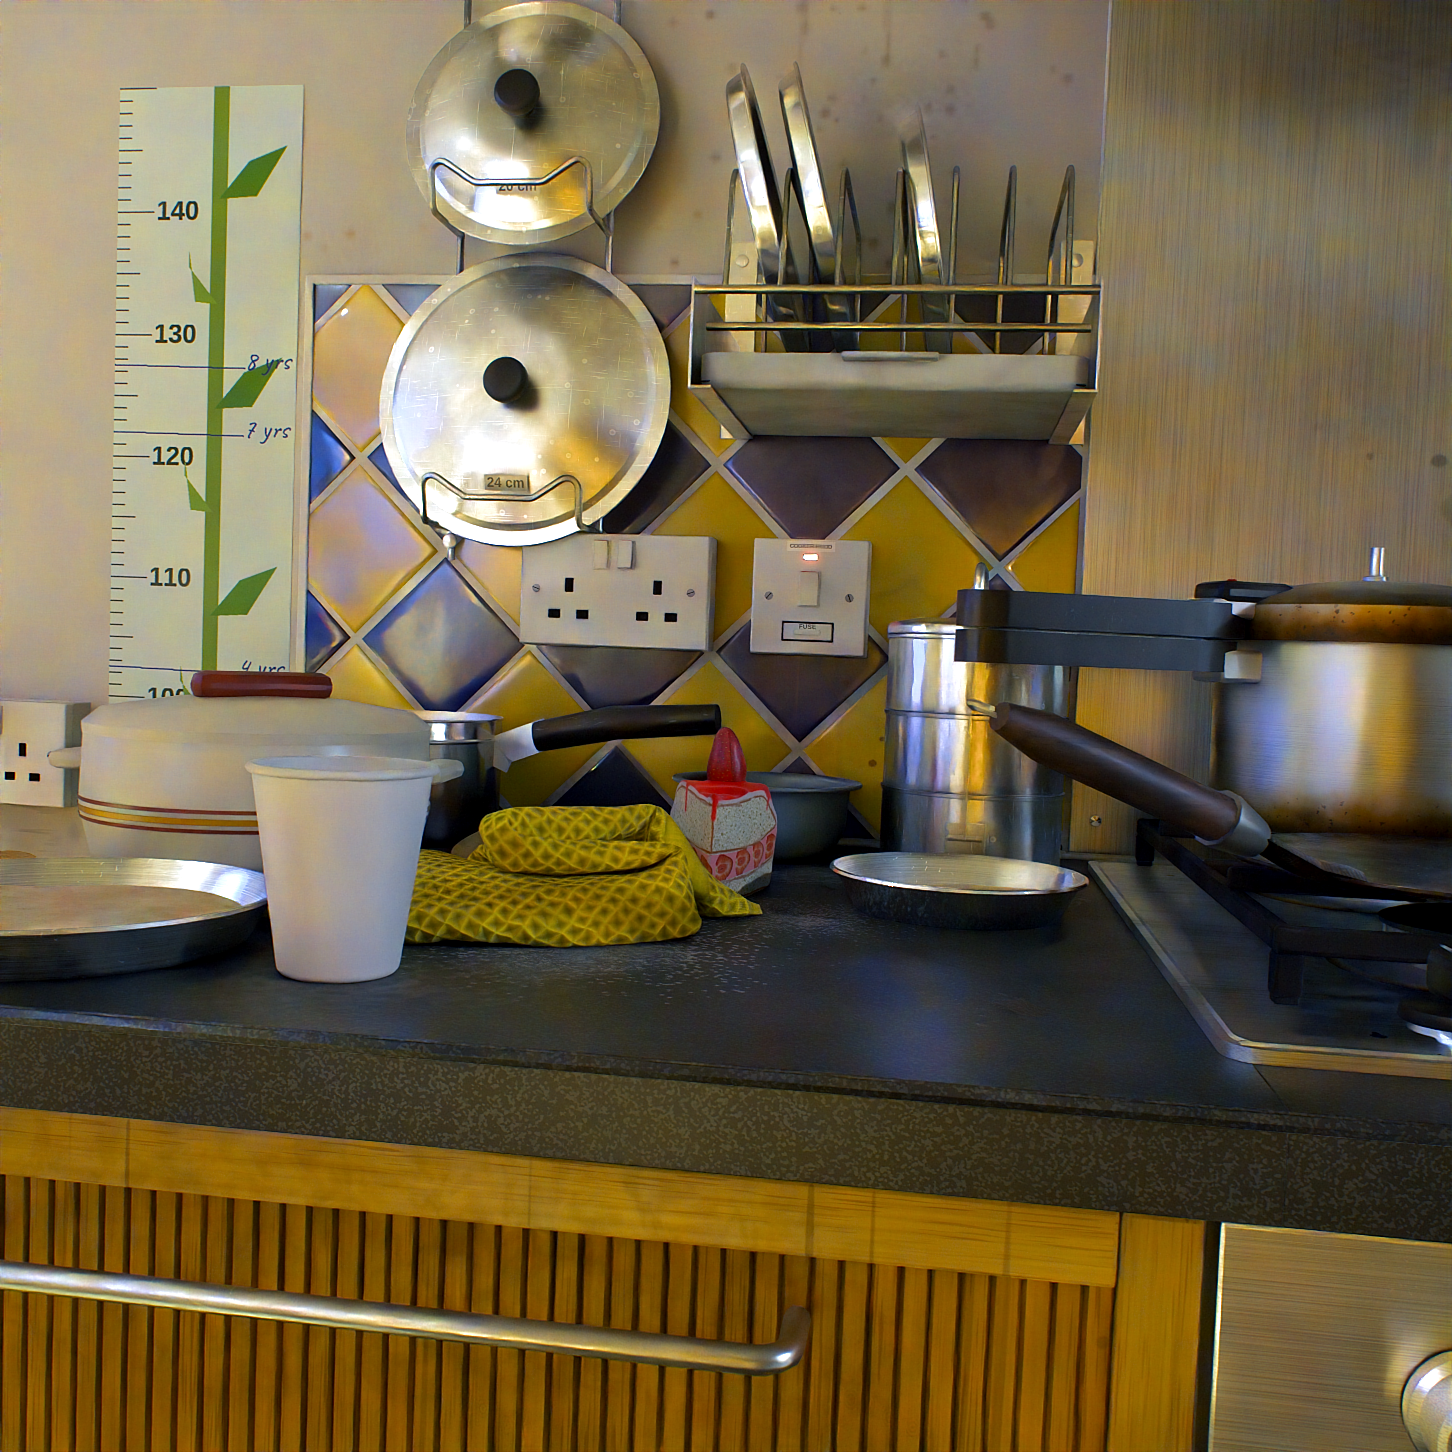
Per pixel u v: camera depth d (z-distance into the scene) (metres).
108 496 1.188
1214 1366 0.487
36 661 1.204
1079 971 0.672
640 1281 0.519
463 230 1.083
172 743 0.755
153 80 1.166
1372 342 1.024
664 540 1.076
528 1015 0.551
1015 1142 0.481
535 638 1.094
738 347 1.083
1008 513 1.070
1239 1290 0.484
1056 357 0.867
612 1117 0.502
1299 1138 0.467
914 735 0.945
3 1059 0.537
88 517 1.191
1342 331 1.027
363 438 1.144
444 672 1.142
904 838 0.953
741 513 1.101
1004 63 1.065
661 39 1.103
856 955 0.688
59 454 1.193
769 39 1.090
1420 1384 0.469
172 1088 0.527
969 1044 0.535
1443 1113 0.472
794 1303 0.510
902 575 1.084
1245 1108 0.470
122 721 0.769
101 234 1.179
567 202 1.067
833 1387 0.511
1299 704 0.827
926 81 1.074
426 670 1.144
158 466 1.179
